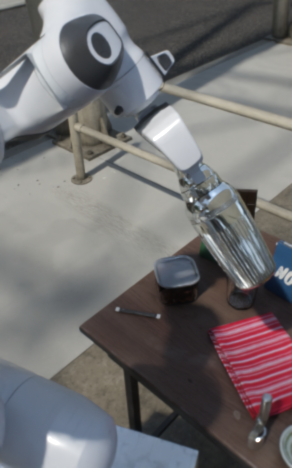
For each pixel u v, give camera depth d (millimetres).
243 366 967
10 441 518
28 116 574
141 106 640
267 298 1135
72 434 508
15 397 542
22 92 554
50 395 546
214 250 721
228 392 934
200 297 1148
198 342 1037
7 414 530
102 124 3209
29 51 548
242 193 1227
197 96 1960
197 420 889
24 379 567
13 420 525
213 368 981
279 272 1120
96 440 511
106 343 1047
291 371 953
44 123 587
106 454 518
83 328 1086
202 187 696
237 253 704
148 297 1156
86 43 515
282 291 1126
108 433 528
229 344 1013
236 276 724
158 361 1001
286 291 1117
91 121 3183
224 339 1023
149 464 850
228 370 965
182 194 721
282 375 946
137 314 1108
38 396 543
